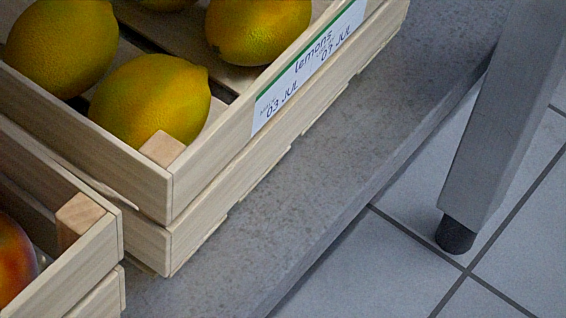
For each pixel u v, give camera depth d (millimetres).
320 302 851
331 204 639
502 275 881
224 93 681
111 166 540
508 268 885
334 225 636
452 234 867
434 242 893
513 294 871
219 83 678
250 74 681
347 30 621
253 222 627
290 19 650
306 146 662
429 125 696
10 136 519
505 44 694
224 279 603
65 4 624
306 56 585
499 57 704
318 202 639
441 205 845
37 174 527
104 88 601
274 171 649
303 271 637
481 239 899
